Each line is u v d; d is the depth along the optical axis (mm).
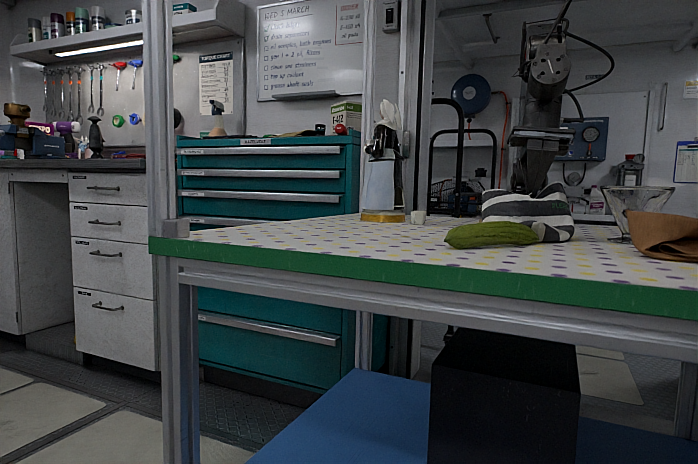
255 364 1651
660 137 3449
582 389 1834
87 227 1803
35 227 2121
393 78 1797
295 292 584
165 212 671
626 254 610
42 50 2420
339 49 1875
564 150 788
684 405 1060
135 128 2408
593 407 1681
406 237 750
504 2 2642
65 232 2254
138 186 1659
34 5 2698
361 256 534
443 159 4171
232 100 2118
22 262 2079
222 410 1595
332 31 1881
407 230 873
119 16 2407
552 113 765
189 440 732
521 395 748
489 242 630
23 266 2084
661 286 404
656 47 3388
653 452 1005
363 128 1371
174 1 2237
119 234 1727
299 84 1971
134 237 1693
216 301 1703
